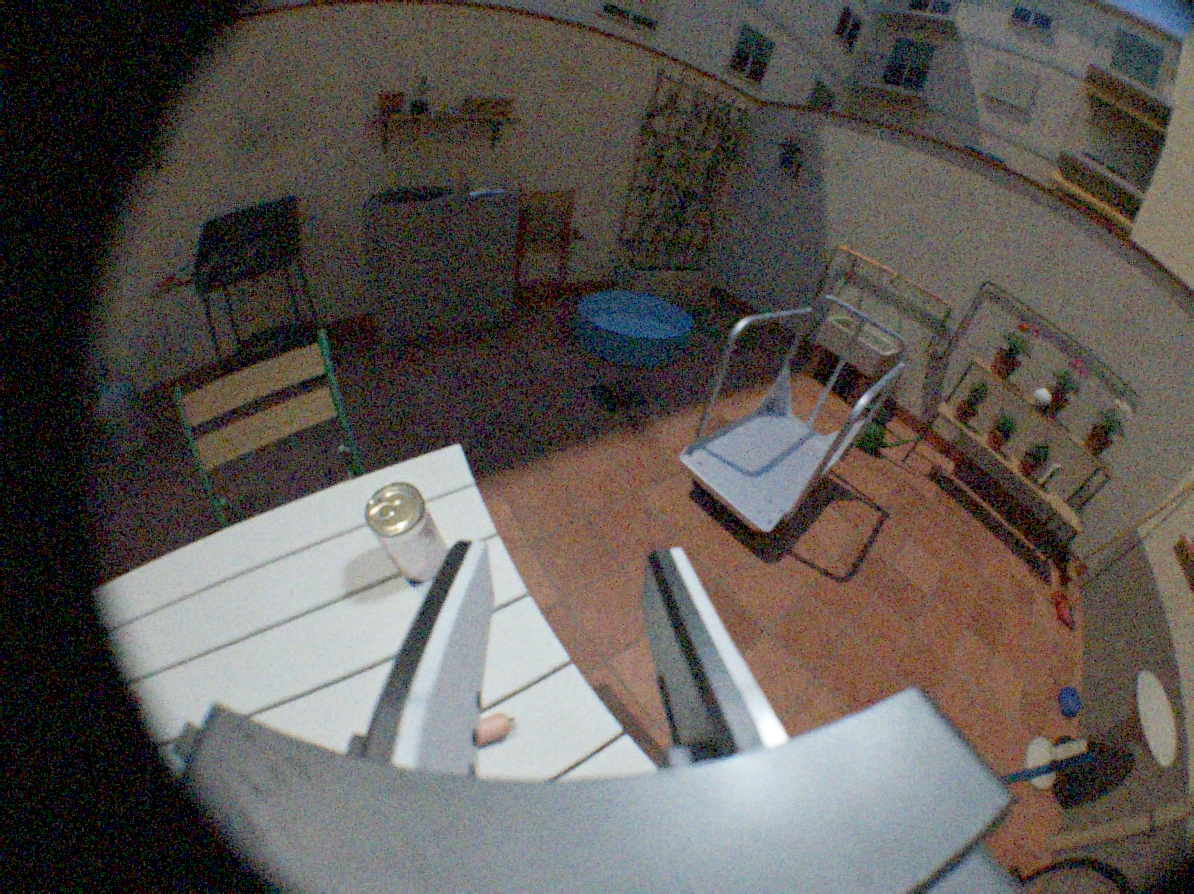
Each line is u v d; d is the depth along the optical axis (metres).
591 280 2.847
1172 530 1.049
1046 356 1.783
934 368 2.408
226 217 0.532
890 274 2.423
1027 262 1.689
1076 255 1.426
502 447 1.412
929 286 2.245
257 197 0.669
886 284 2.473
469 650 0.053
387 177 1.247
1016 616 1.413
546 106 1.617
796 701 0.955
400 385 1.461
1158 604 0.880
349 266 1.380
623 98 1.889
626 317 2.706
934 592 1.442
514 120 1.415
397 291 1.440
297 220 0.898
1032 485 1.655
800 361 3.006
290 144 0.662
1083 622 1.434
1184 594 0.728
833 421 2.378
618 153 2.203
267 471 0.804
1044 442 1.922
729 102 2.400
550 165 1.945
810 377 2.798
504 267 1.853
